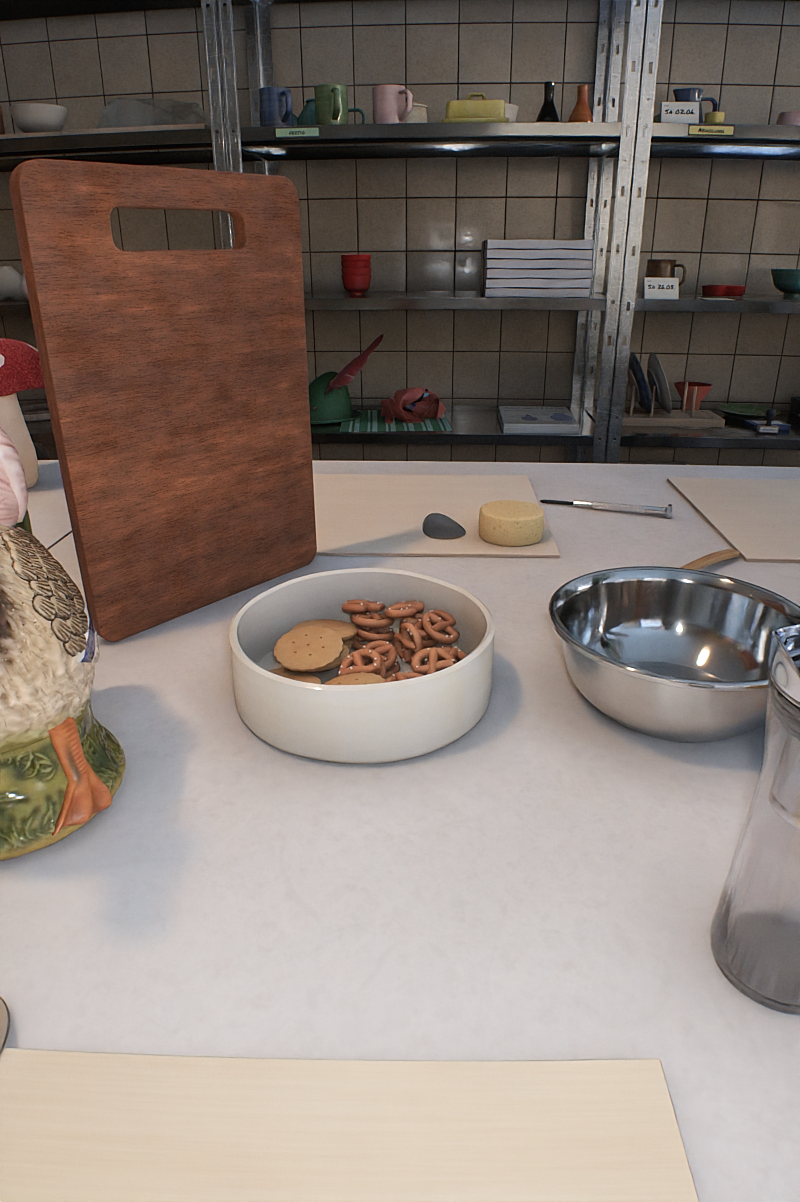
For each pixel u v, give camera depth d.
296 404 0.652
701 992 0.297
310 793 0.414
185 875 0.358
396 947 0.320
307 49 2.108
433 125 1.787
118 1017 0.289
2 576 0.327
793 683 0.242
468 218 2.274
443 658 0.499
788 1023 0.283
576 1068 0.262
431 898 0.345
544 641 0.575
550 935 0.325
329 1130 0.245
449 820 0.393
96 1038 0.280
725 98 2.095
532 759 0.440
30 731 0.358
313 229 2.312
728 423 2.237
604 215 2.237
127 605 0.576
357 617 0.542
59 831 0.369
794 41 2.022
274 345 0.617
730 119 2.117
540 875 0.357
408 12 2.055
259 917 0.335
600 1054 0.274
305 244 2.332
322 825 0.390
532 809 0.400
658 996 0.296
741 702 0.412
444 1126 0.245
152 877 0.357
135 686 0.517
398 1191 0.227
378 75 2.126
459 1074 0.261
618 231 1.859
